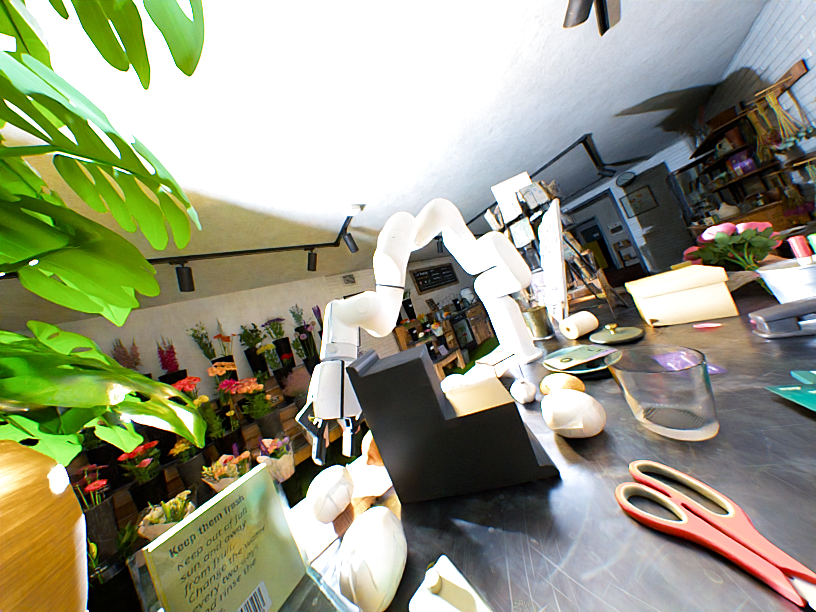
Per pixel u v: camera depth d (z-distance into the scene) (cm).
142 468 134.5
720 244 55.8
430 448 26.1
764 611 10.3
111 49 24.2
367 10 66.5
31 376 11.8
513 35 89.3
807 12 98.5
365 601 15.8
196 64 22.8
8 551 13.8
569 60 110.8
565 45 101.5
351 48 75.0
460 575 12.3
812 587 10.2
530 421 33.7
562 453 25.5
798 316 26.9
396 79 91.5
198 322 221.5
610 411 28.7
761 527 13.1
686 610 11.4
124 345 184.6
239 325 243.1
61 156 22.1
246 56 66.4
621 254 624.6
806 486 14.0
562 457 25.0
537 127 159.5
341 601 18.6
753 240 50.9
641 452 21.5
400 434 26.9
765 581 11.0
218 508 18.8
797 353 24.5
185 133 80.3
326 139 108.2
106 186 25.4
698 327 38.2
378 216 210.7
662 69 141.3
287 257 219.6
